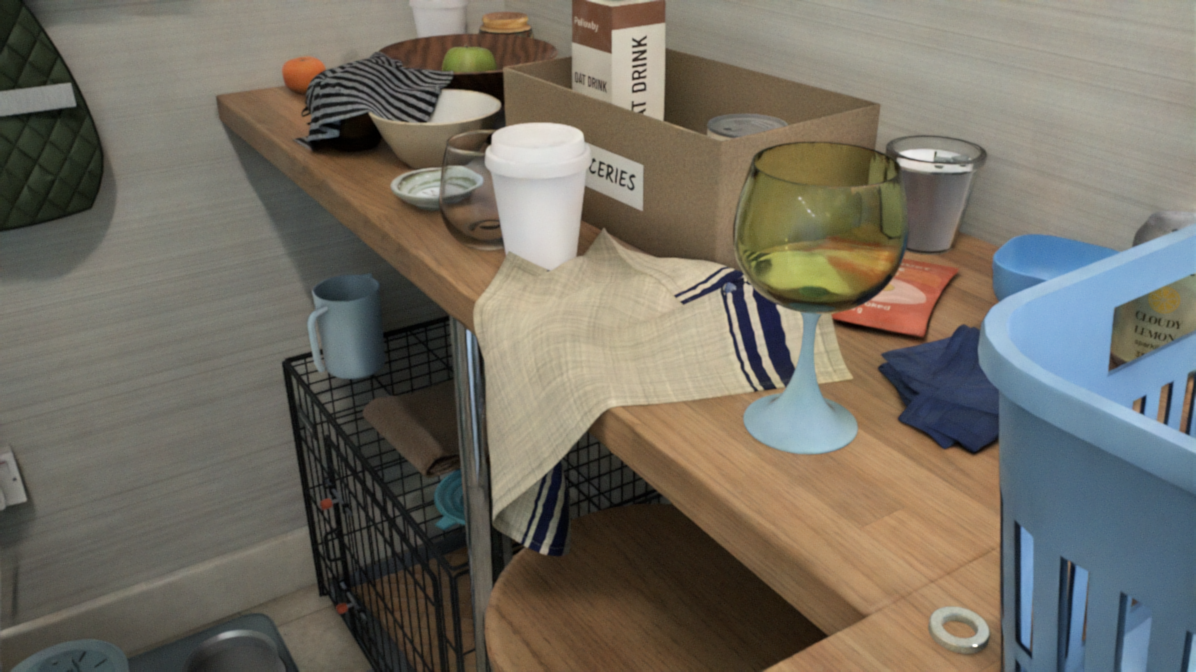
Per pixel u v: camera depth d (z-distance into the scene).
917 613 0.552
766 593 0.938
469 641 1.737
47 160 1.378
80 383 1.579
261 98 1.501
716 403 0.744
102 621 1.736
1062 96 0.911
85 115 1.402
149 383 1.637
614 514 1.040
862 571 0.582
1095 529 0.357
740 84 1.105
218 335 1.669
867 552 0.597
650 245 0.980
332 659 1.770
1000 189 0.990
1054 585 0.383
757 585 0.948
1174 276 0.461
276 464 1.817
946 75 1.009
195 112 1.518
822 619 0.588
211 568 1.809
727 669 0.857
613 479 1.814
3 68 1.320
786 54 1.188
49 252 1.484
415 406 1.496
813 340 0.686
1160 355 0.473
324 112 1.205
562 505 0.857
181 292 1.609
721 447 0.693
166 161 1.523
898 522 0.621
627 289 0.863
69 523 1.655
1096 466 0.347
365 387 1.855
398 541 2.011
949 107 1.016
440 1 1.550
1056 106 0.919
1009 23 0.937
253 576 1.863
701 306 0.811
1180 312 0.736
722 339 0.796
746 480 0.660
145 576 1.763
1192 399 0.509
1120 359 0.779
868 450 0.690
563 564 0.974
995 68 0.961
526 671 0.854
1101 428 0.331
